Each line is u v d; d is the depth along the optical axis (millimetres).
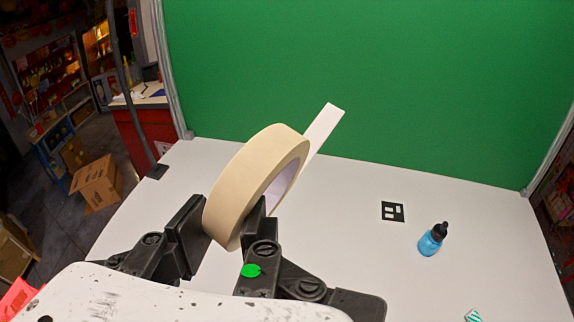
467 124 437
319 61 467
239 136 679
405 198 505
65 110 2331
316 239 433
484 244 368
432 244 358
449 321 257
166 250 79
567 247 746
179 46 512
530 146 366
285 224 463
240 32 459
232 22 444
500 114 373
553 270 219
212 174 582
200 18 446
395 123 513
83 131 2711
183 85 600
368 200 506
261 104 584
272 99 566
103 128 2667
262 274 64
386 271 367
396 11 336
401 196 510
